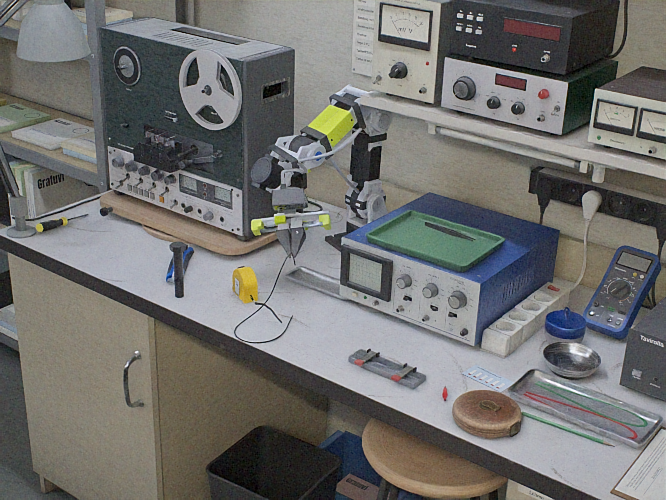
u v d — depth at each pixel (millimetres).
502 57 1858
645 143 1742
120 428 2391
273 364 1938
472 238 2071
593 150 1799
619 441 1705
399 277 1995
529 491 1682
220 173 2284
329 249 2378
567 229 2247
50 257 2293
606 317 2019
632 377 1833
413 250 1989
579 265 2235
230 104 2169
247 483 2546
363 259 2060
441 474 2002
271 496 2603
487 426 1694
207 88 2188
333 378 1863
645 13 1984
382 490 2077
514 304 2063
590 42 1850
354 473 2818
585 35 1821
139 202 2517
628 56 2033
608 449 1688
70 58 2061
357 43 2430
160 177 2398
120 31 2344
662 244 2059
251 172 2092
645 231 2134
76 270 2245
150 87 2335
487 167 2324
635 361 1819
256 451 2551
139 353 2242
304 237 2097
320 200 2650
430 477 1991
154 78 2317
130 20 2453
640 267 2044
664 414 1788
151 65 2309
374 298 2078
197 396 2399
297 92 2604
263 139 2248
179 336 2282
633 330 1801
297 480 2533
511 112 1883
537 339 2019
